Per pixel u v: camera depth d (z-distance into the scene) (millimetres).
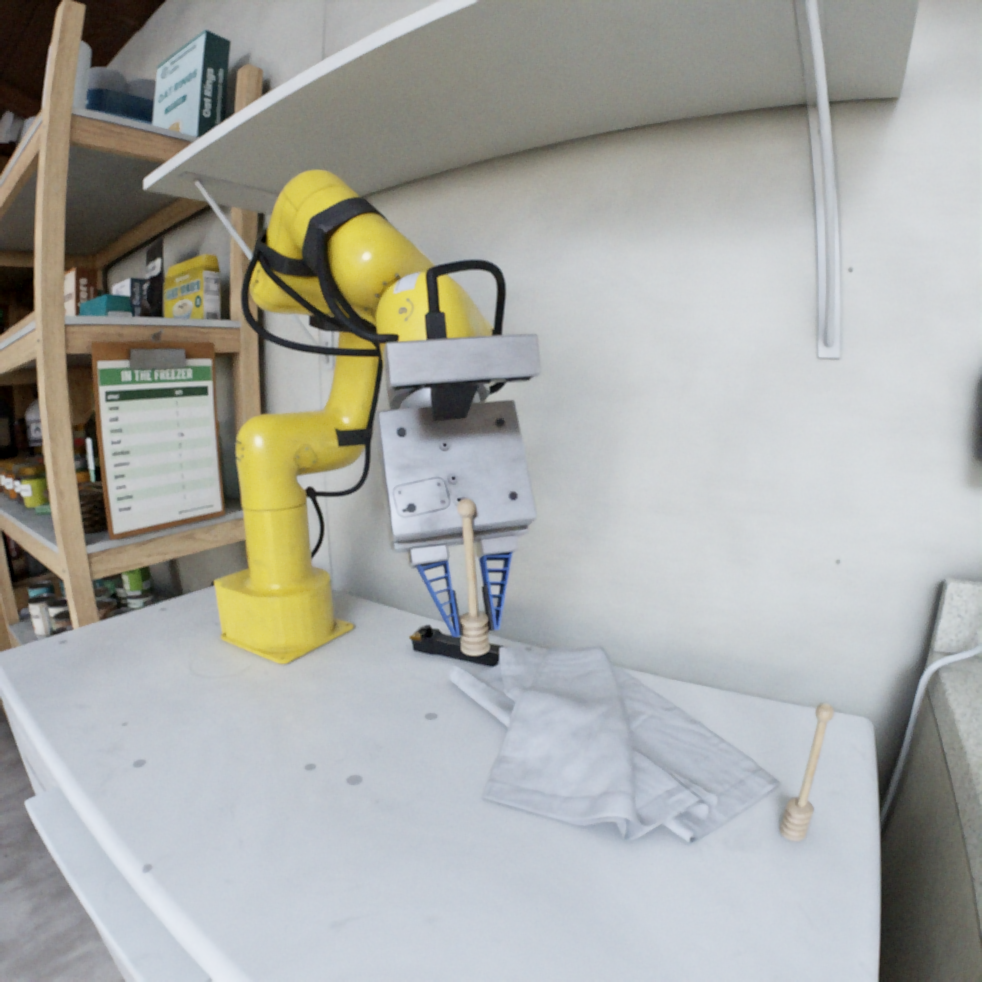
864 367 498
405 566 908
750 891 286
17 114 1561
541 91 506
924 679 441
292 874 314
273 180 725
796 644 582
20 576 1466
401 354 305
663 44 402
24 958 798
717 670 642
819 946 235
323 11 818
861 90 418
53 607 1170
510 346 317
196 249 1134
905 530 498
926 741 420
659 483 651
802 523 561
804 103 468
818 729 312
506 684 561
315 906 290
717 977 230
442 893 305
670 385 623
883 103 425
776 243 525
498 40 412
